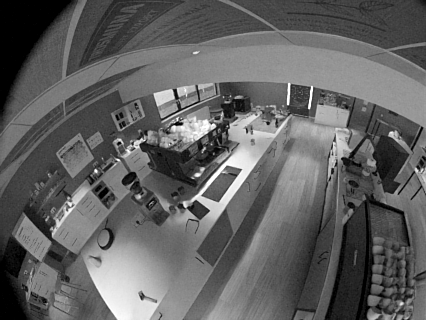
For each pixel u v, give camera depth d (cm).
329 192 254.3
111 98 222.7
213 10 24.7
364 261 70.5
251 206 279.2
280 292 170.8
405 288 42.0
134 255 124.1
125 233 142.7
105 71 46.7
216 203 173.8
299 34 53.4
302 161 371.4
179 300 123.4
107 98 212.7
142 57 58.2
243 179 200.7
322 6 17.8
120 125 269.6
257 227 247.4
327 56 87.6
